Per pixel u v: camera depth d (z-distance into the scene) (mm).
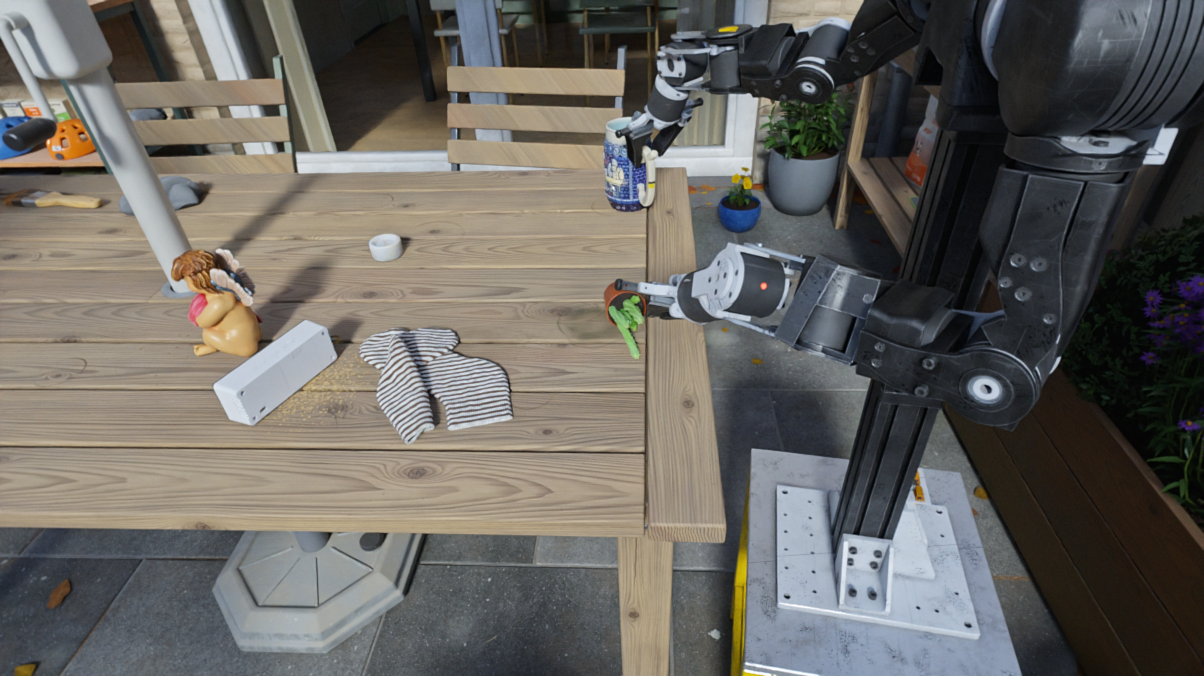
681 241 1106
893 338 506
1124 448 1130
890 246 2548
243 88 1648
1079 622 1244
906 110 2824
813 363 2003
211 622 1399
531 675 1282
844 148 2932
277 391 802
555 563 1479
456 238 1154
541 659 1306
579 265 1059
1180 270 1090
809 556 912
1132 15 337
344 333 930
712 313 651
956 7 496
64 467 745
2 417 816
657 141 1127
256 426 785
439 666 1303
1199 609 979
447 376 833
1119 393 1156
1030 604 1362
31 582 1498
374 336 903
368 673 1298
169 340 936
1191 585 992
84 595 1466
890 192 2305
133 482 722
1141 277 1144
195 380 860
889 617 838
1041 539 1361
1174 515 1022
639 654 889
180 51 2842
